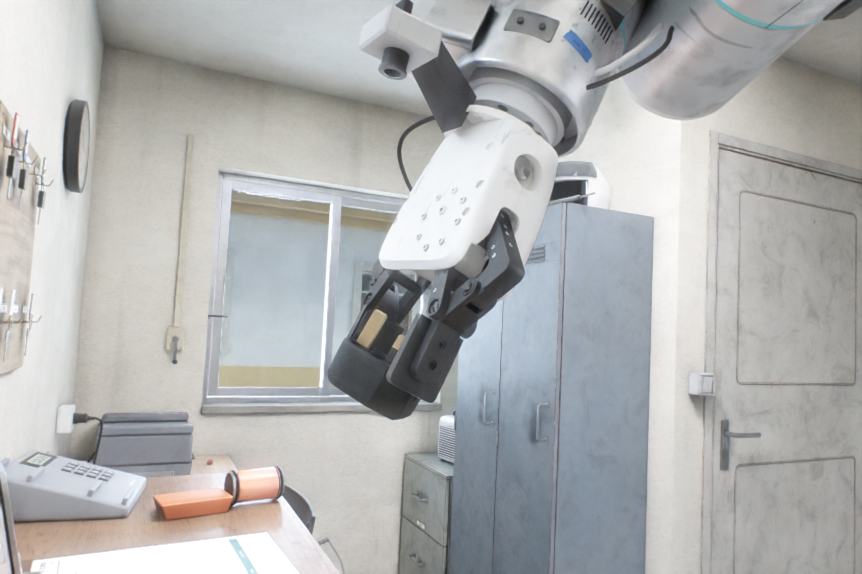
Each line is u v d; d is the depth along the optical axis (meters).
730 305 2.211
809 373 2.395
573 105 0.357
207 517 0.973
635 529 2.122
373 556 3.026
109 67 2.589
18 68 1.129
